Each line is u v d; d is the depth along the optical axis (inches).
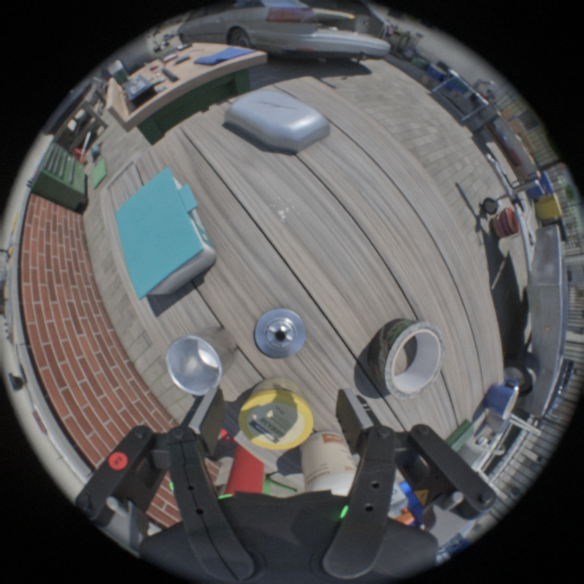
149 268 6.71
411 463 2.05
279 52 27.88
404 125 43.35
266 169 9.73
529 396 28.11
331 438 9.02
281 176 9.80
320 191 9.94
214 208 9.55
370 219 10.14
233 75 10.69
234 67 8.76
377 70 43.69
